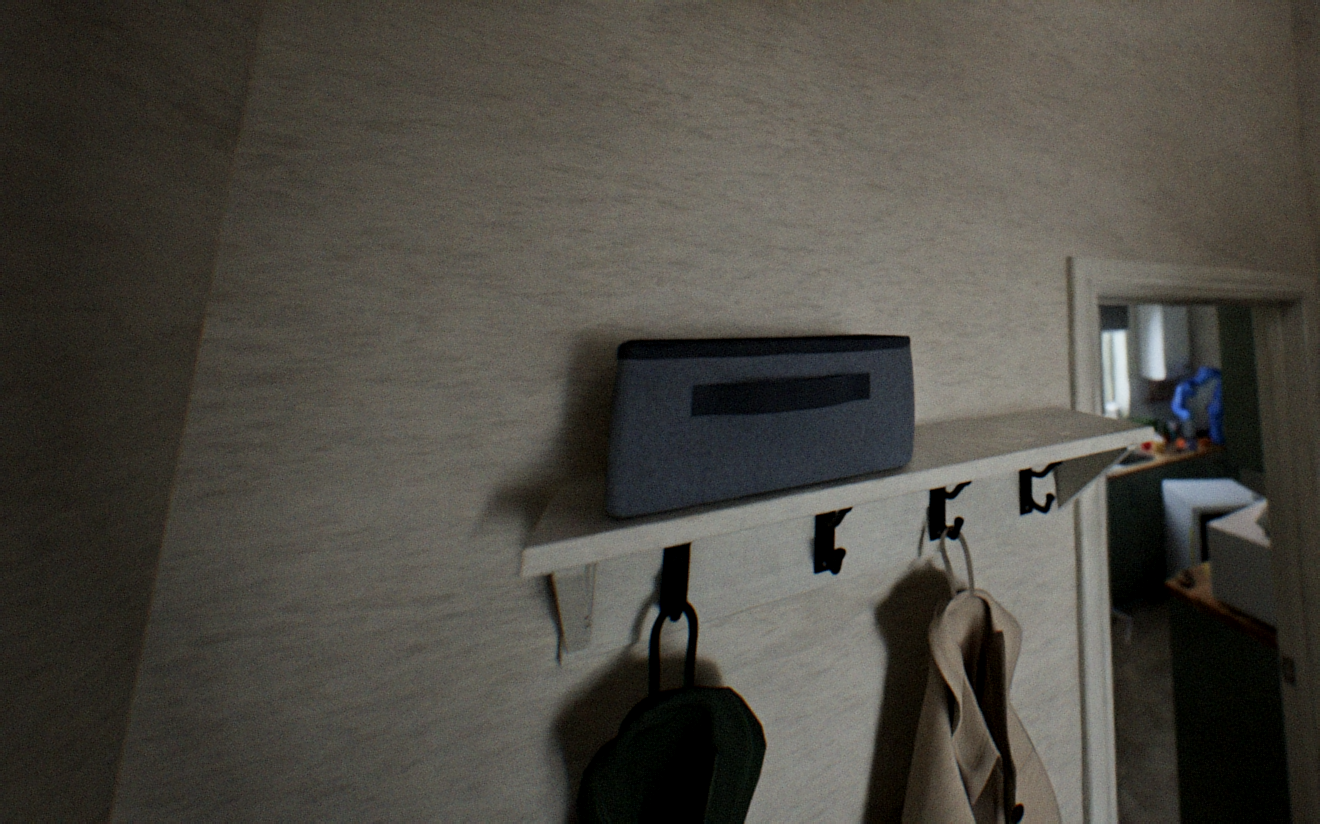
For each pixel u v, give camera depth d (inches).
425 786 16.82
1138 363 178.20
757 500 16.57
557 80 20.90
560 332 20.05
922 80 30.78
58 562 12.02
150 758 14.12
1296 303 53.65
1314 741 49.37
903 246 28.81
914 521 26.59
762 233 24.67
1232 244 47.98
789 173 25.72
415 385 17.72
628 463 14.98
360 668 16.34
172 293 14.36
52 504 11.81
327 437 16.50
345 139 17.46
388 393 17.35
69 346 11.92
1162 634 122.28
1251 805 65.31
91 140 12.06
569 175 20.76
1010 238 33.18
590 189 21.10
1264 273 49.30
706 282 23.09
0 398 10.72
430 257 18.28
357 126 17.65
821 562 23.64
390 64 18.27
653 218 22.22
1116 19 42.02
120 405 13.17
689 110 23.50
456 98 19.13
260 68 16.60
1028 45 36.07
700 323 22.77
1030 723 29.90
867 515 25.26
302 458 16.17
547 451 19.44
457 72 19.23
